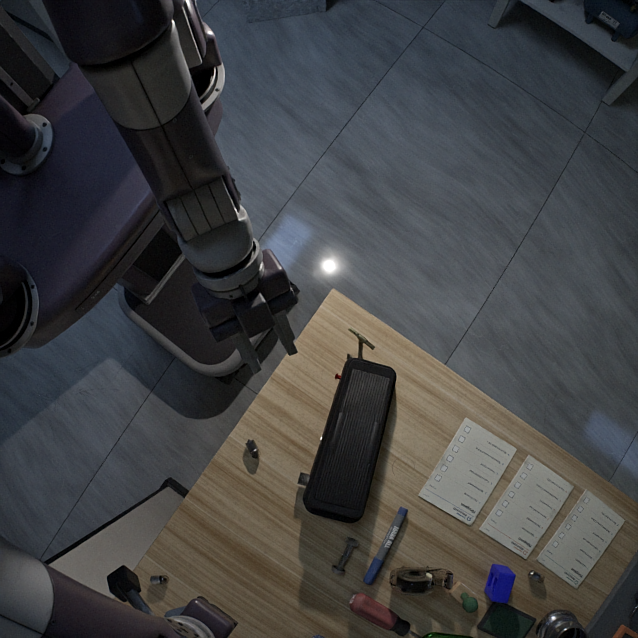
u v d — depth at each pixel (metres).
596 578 0.803
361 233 1.808
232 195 0.454
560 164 1.828
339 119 1.862
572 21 1.649
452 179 1.827
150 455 1.729
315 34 1.911
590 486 0.824
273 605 0.812
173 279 1.547
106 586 0.905
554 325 1.756
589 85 1.869
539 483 0.826
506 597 0.757
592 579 0.803
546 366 1.740
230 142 1.859
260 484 0.838
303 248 1.805
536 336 1.753
